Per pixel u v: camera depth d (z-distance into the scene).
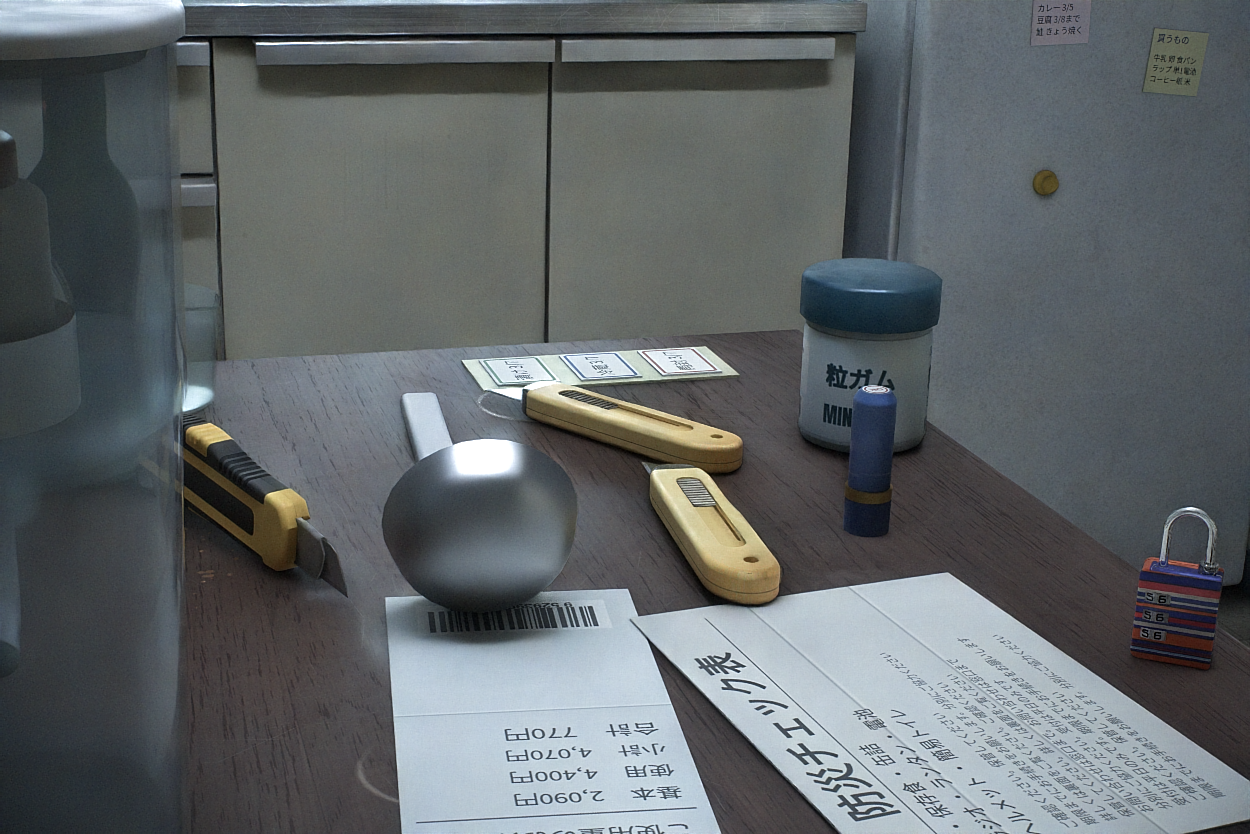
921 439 0.951
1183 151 2.243
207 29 1.938
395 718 0.648
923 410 0.938
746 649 0.708
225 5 1.937
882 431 0.813
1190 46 2.199
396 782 0.608
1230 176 2.273
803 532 0.831
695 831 0.582
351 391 1.012
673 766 0.621
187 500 0.818
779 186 2.204
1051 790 0.612
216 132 1.996
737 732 0.648
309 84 2.008
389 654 0.697
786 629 0.726
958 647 0.716
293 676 0.680
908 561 0.801
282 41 1.959
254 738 0.634
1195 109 2.229
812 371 0.933
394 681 0.676
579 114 2.106
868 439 0.814
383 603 0.744
